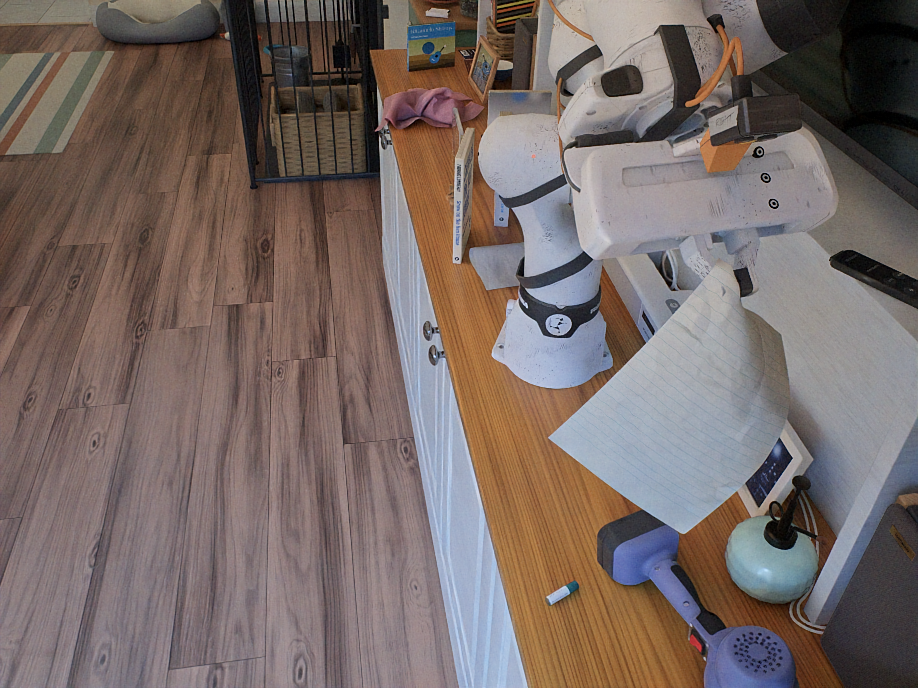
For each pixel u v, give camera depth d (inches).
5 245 114.57
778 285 42.58
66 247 114.52
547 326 45.52
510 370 48.87
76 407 88.22
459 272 57.45
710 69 22.79
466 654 58.27
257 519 76.48
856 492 37.48
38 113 152.11
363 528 75.92
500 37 88.88
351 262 113.10
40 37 187.91
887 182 32.91
